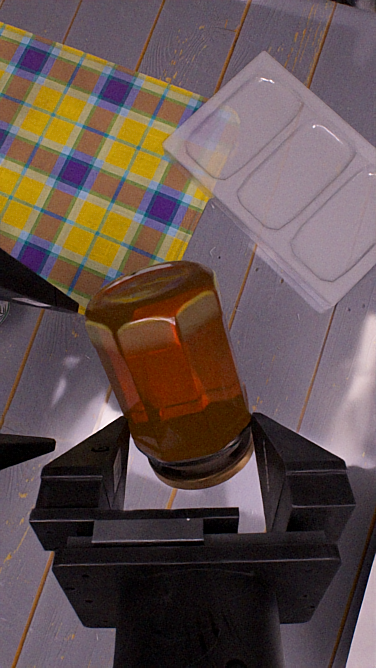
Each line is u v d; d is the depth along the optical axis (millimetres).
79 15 592
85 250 548
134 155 561
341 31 576
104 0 594
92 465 186
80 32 589
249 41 579
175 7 589
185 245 544
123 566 157
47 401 530
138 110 568
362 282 534
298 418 518
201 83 573
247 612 153
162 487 513
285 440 215
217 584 156
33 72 580
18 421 528
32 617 500
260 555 157
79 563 156
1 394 533
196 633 144
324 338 528
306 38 576
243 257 543
